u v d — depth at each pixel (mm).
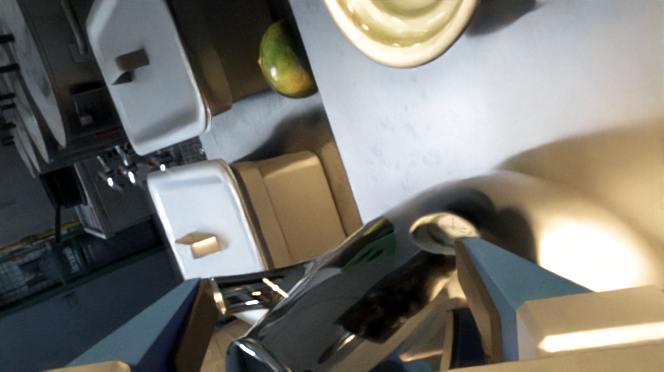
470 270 119
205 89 450
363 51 225
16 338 5123
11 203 2506
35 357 5197
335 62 286
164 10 432
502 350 106
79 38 793
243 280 209
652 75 158
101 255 5121
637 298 83
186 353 113
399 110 256
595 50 169
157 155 1531
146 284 5724
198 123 464
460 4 187
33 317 5195
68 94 860
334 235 523
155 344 104
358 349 138
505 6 190
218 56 457
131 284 5648
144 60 528
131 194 2711
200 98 438
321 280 165
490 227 160
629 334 77
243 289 207
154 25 475
